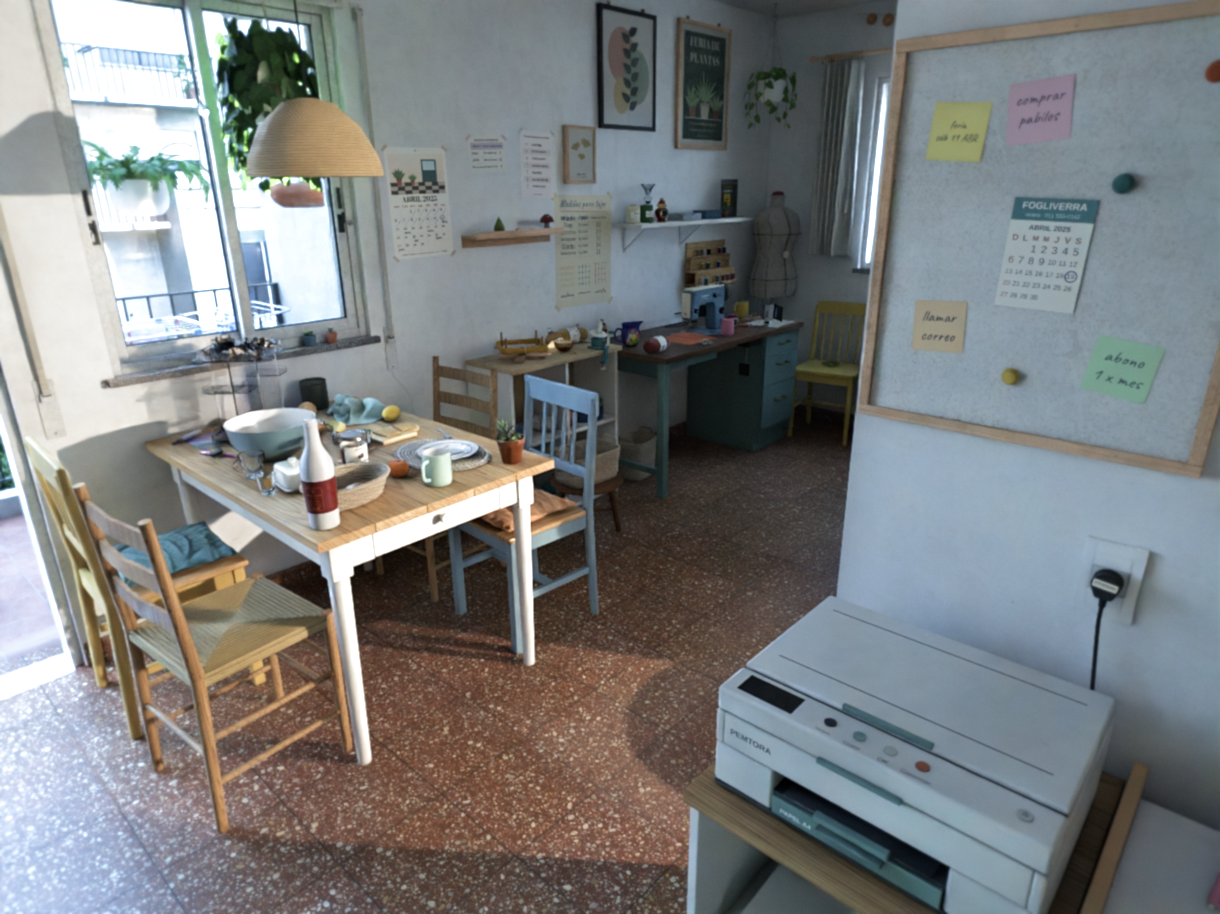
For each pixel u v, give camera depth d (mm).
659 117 4200
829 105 4570
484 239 3492
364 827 1973
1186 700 1055
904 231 1142
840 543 3499
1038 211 1017
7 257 2230
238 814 2018
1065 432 1064
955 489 1198
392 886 1806
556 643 2758
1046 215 1012
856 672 1085
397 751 2238
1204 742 1053
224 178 2670
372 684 2541
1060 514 1104
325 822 1990
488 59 3314
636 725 2335
